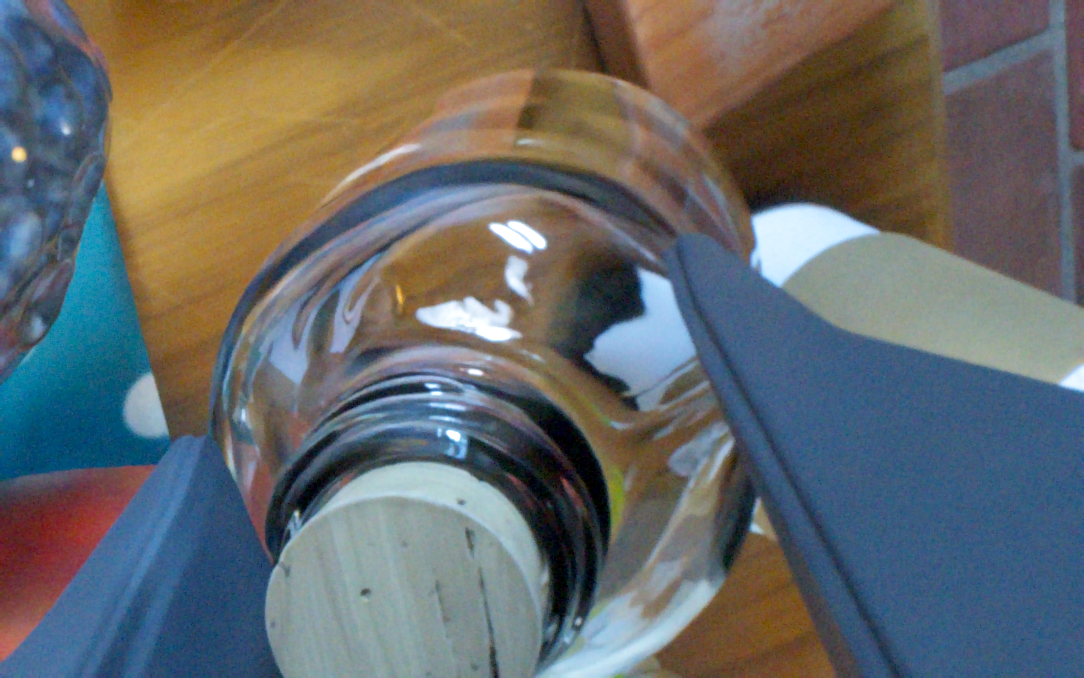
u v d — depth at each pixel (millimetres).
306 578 114
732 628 447
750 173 410
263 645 137
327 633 115
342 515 113
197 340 370
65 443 363
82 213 269
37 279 266
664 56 372
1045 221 1532
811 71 408
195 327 369
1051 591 73
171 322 367
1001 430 87
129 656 116
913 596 77
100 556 128
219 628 131
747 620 448
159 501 133
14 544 300
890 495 86
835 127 415
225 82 357
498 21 375
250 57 357
